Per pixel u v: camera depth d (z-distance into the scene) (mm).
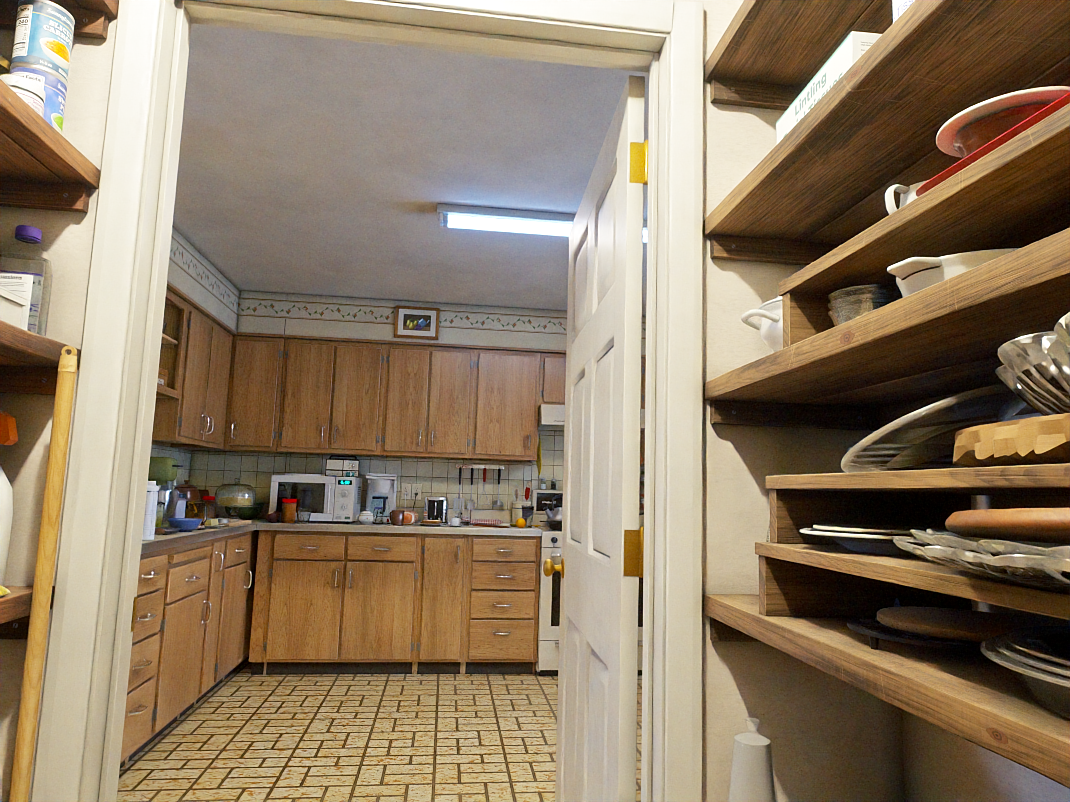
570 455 2164
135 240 1179
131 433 1181
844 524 1008
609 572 1466
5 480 1075
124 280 1165
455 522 4504
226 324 4492
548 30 1348
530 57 1433
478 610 4403
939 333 731
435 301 4856
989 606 1070
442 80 2233
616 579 1392
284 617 4251
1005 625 814
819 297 1032
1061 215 731
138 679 2739
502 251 3804
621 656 1335
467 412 4834
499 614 4417
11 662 1087
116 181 1178
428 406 4820
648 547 1287
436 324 4850
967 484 647
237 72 2224
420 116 2452
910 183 1073
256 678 4196
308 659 4245
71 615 1093
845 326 827
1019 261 577
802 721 1235
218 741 3156
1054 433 577
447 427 4804
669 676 1205
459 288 4526
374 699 3848
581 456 1928
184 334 3865
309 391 4713
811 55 1265
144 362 1210
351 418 4728
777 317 1140
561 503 5094
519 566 4467
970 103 856
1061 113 569
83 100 1200
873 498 1049
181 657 3184
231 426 4623
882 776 1242
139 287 1187
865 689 758
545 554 4472
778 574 1027
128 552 1171
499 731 3395
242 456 4907
